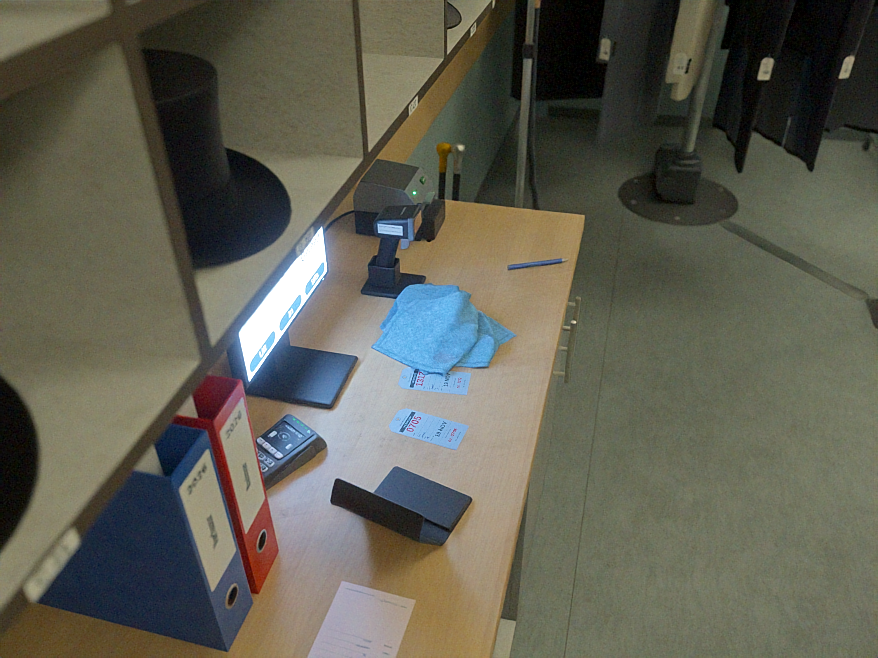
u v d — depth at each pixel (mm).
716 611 1993
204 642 938
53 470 515
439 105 2714
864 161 4209
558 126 4678
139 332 606
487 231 1777
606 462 2423
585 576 2084
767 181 4026
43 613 985
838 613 1984
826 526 2209
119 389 581
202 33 875
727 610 1995
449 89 2826
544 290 1574
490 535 1075
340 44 840
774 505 2274
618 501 2294
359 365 1384
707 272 3316
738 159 2893
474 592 1001
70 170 526
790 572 2086
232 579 919
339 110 888
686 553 2140
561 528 2216
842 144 4399
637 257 3425
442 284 1597
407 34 1219
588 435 2521
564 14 3255
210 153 728
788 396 2663
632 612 1994
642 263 3383
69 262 580
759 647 1910
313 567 1036
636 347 2898
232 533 900
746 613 1987
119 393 577
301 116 905
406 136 2365
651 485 2343
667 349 2885
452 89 2873
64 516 483
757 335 2948
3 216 569
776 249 3454
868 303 3102
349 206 1887
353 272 1640
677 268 3346
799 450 2454
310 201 829
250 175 857
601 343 2920
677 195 3791
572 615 1989
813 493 2309
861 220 3671
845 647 1908
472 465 1183
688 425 2553
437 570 1029
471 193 3657
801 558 2122
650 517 2244
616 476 2375
